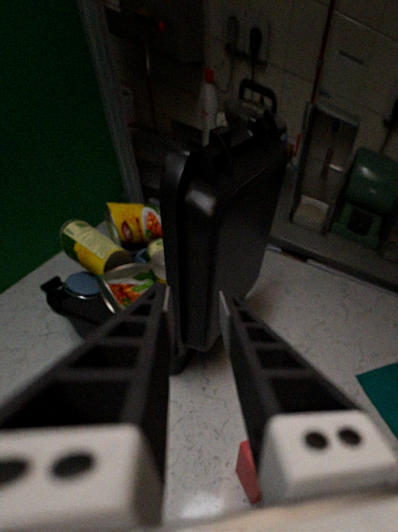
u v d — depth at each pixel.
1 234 0.510
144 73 0.991
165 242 0.286
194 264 0.314
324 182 1.037
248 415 0.057
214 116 0.943
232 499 0.447
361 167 0.878
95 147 0.658
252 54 0.870
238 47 0.876
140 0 0.739
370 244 1.044
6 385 0.449
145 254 0.517
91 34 0.560
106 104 0.643
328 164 0.906
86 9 0.536
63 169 0.594
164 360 0.062
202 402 0.529
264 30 0.838
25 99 0.488
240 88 0.817
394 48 0.837
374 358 0.743
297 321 0.740
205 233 0.279
